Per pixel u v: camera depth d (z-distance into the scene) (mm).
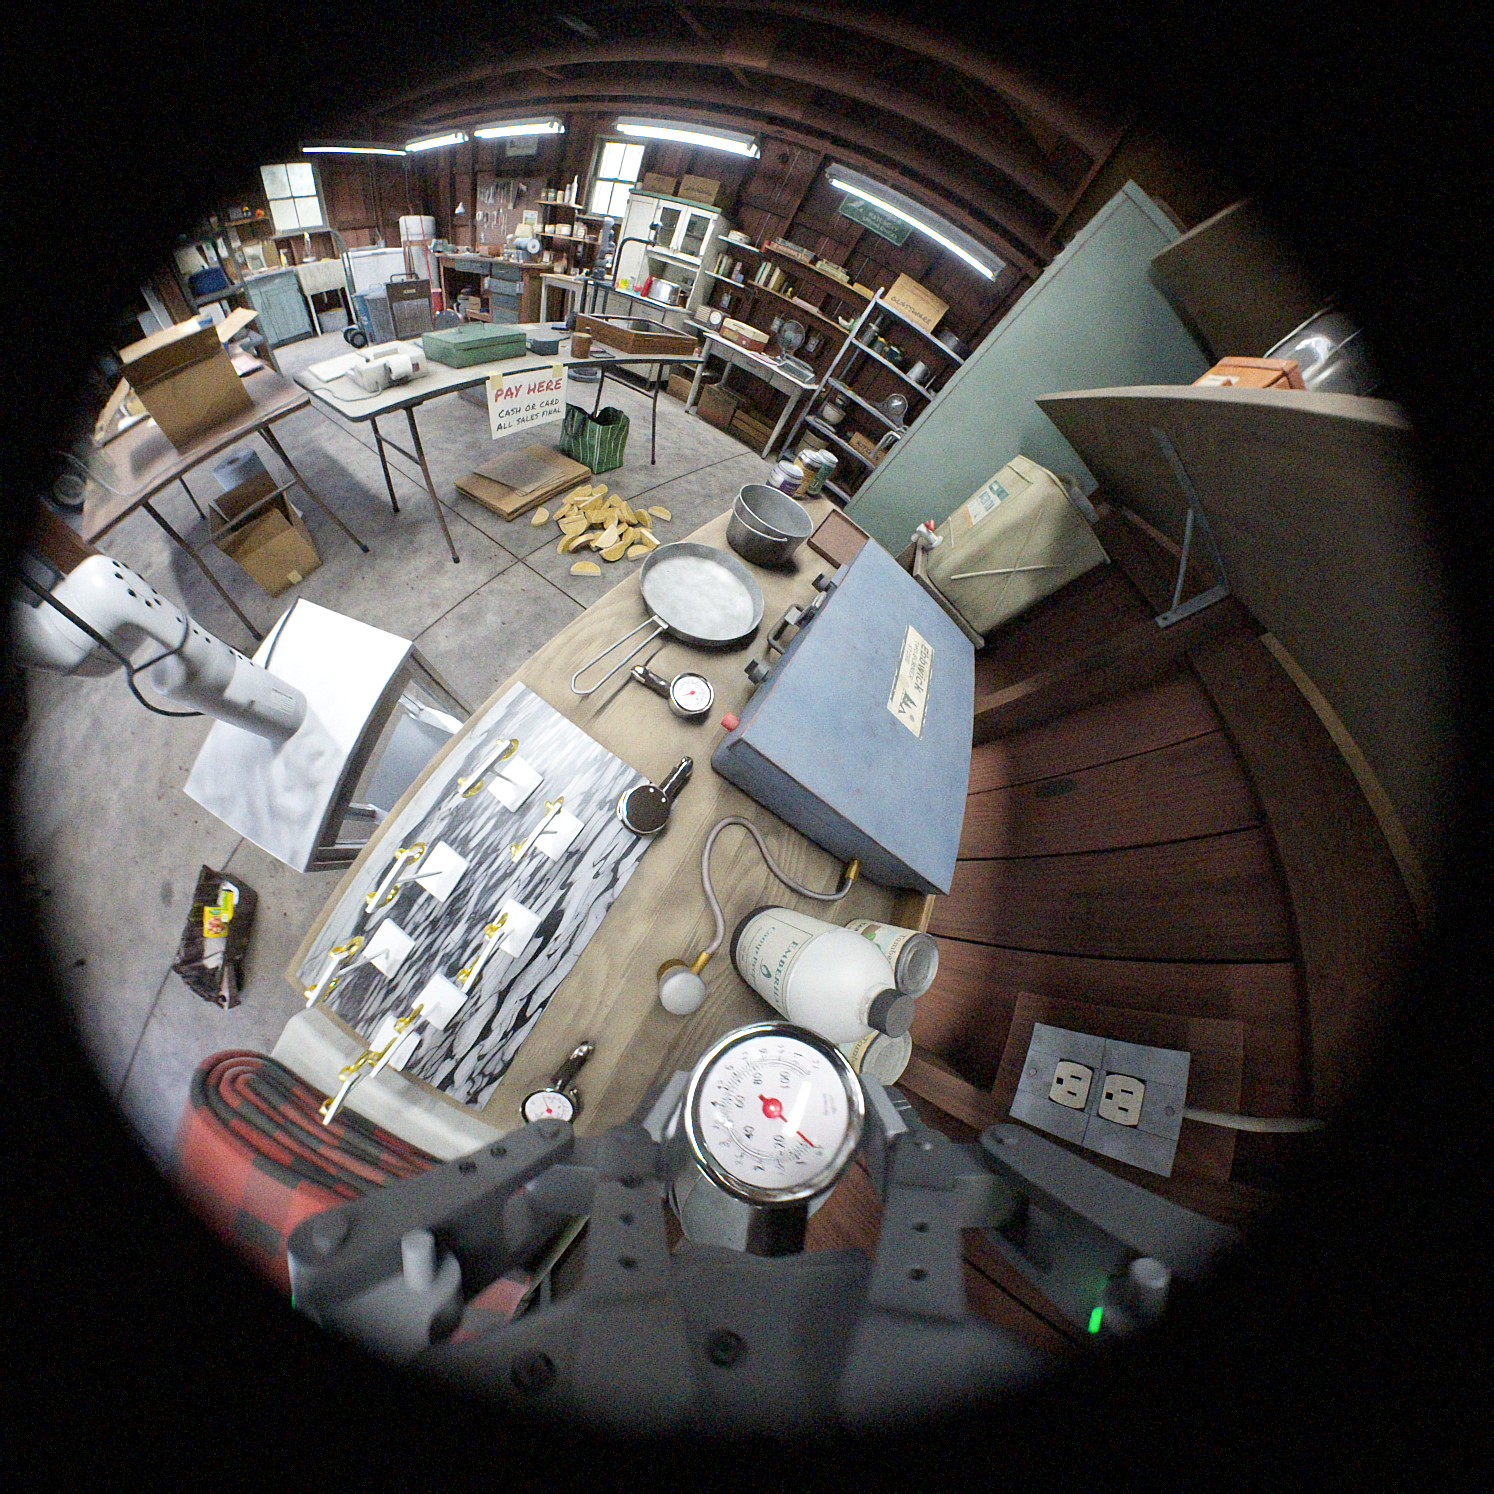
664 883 307
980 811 479
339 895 162
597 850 290
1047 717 434
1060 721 417
